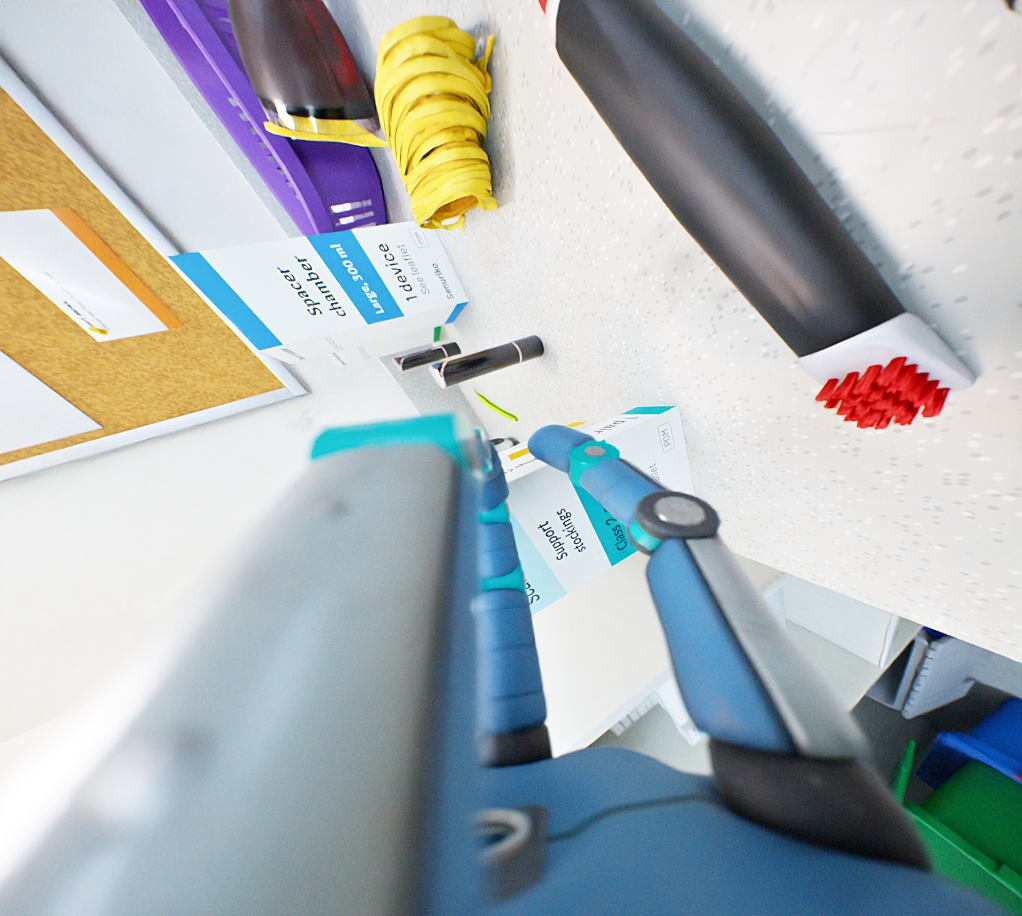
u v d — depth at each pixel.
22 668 0.356
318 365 0.392
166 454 0.356
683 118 0.062
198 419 0.347
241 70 0.170
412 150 0.121
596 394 0.177
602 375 0.161
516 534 0.116
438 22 0.090
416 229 0.203
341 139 0.172
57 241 0.275
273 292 0.184
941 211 0.054
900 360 0.061
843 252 0.059
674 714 0.319
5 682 0.354
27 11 0.245
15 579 0.333
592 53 0.067
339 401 0.414
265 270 0.179
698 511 0.051
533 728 0.053
